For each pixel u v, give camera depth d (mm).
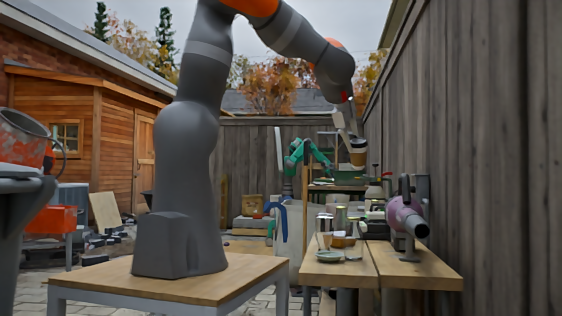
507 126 898
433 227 1661
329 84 1322
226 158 6662
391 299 1750
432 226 1679
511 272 869
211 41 1090
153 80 11652
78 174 6838
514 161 860
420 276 1170
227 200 6572
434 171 1654
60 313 988
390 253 1492
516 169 850
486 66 1079
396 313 1748
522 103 844
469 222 1208
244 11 1124
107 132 7139
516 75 854
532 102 821
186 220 1044
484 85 1093
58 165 6891
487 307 1055
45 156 3554
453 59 1392
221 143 6684
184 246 1027
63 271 3780
